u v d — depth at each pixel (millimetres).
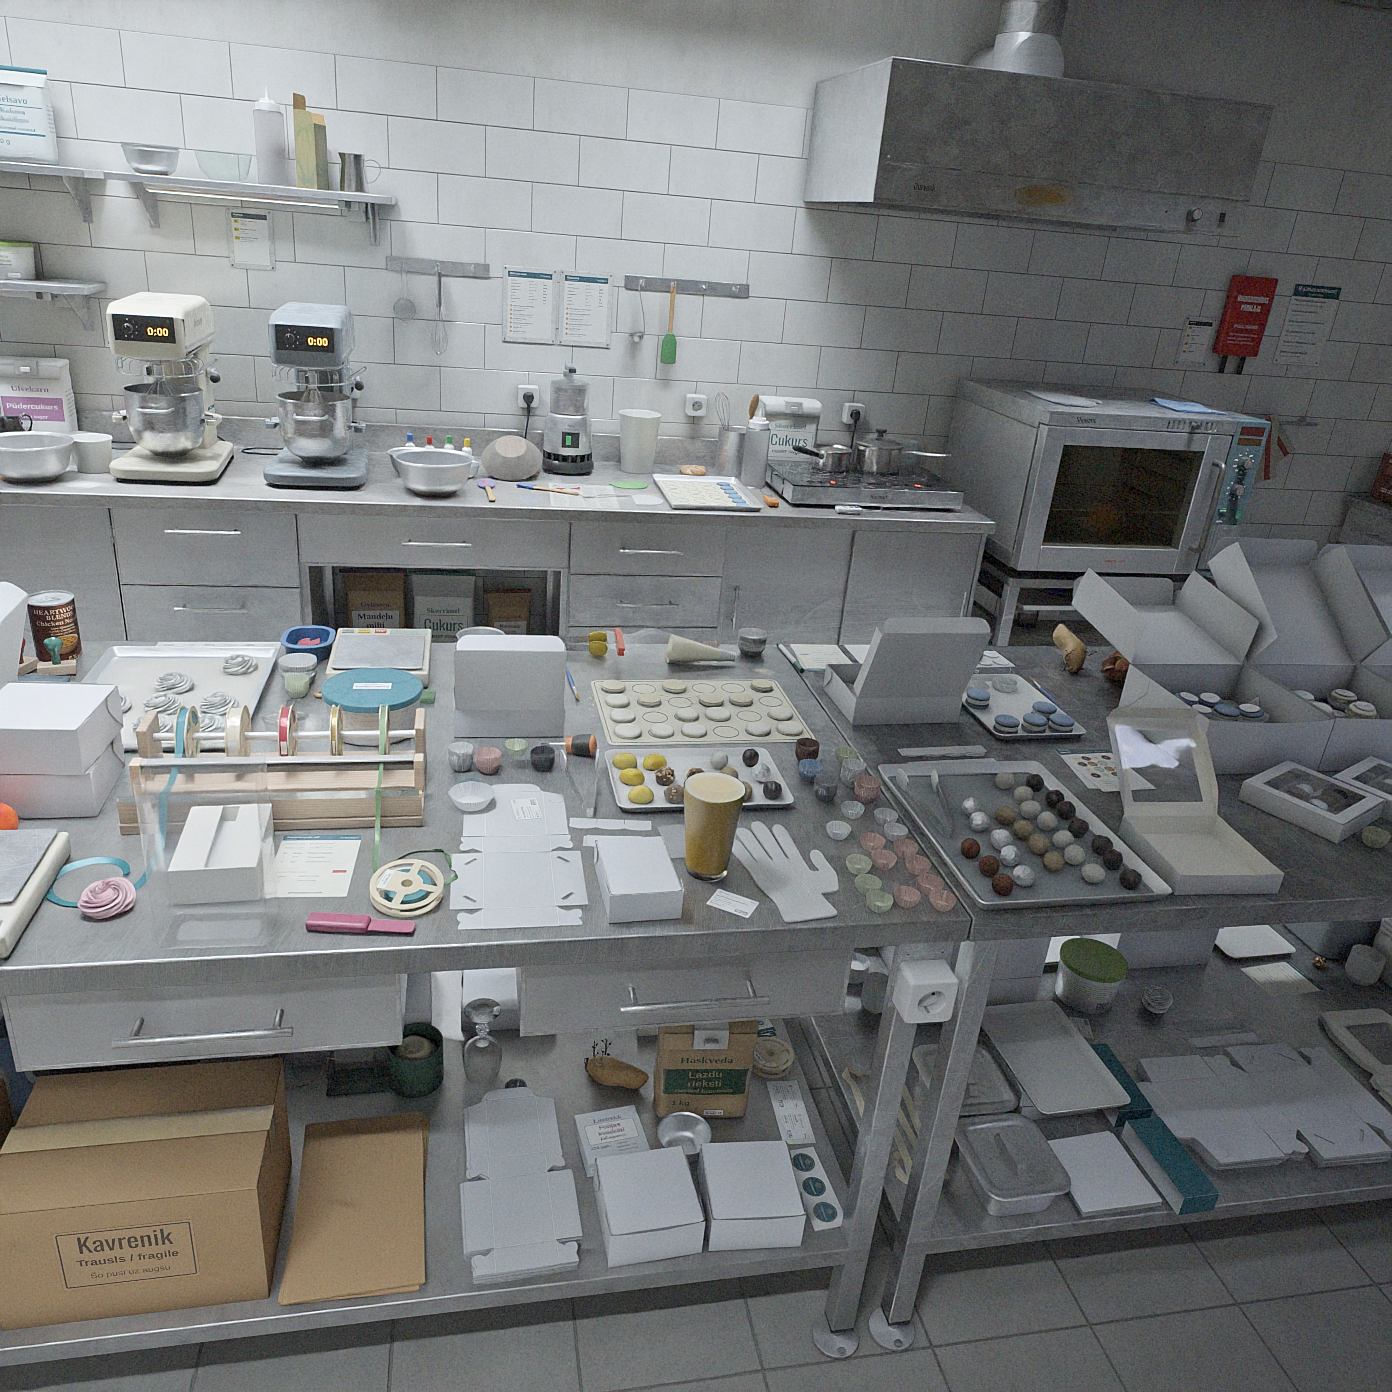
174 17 3140
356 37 3245
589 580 3383
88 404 3510
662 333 3767
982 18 3555
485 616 4065
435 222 3487
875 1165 1652
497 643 1731
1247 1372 1841
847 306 3852
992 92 2994
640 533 3352
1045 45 3297
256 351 3541
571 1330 1810
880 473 3722
